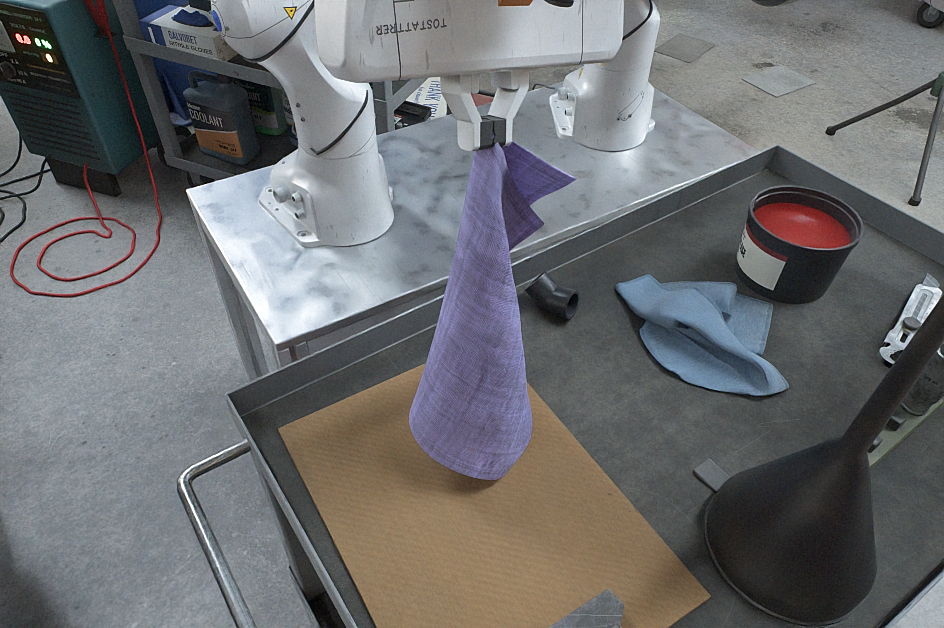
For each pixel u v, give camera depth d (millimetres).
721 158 1240
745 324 753
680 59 3132
